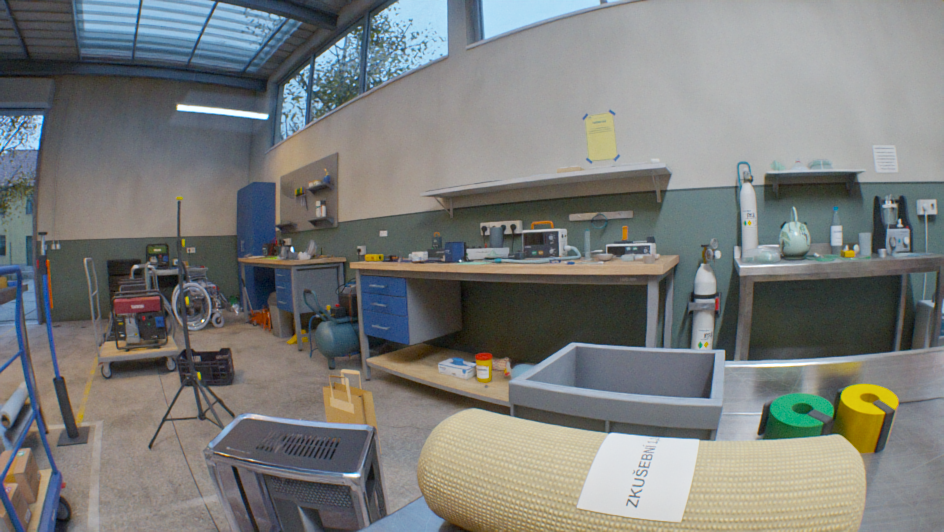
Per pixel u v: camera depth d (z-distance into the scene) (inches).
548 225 101.42
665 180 81.07
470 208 117.53
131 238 167.53
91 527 19.32
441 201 124.79
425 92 128.81
